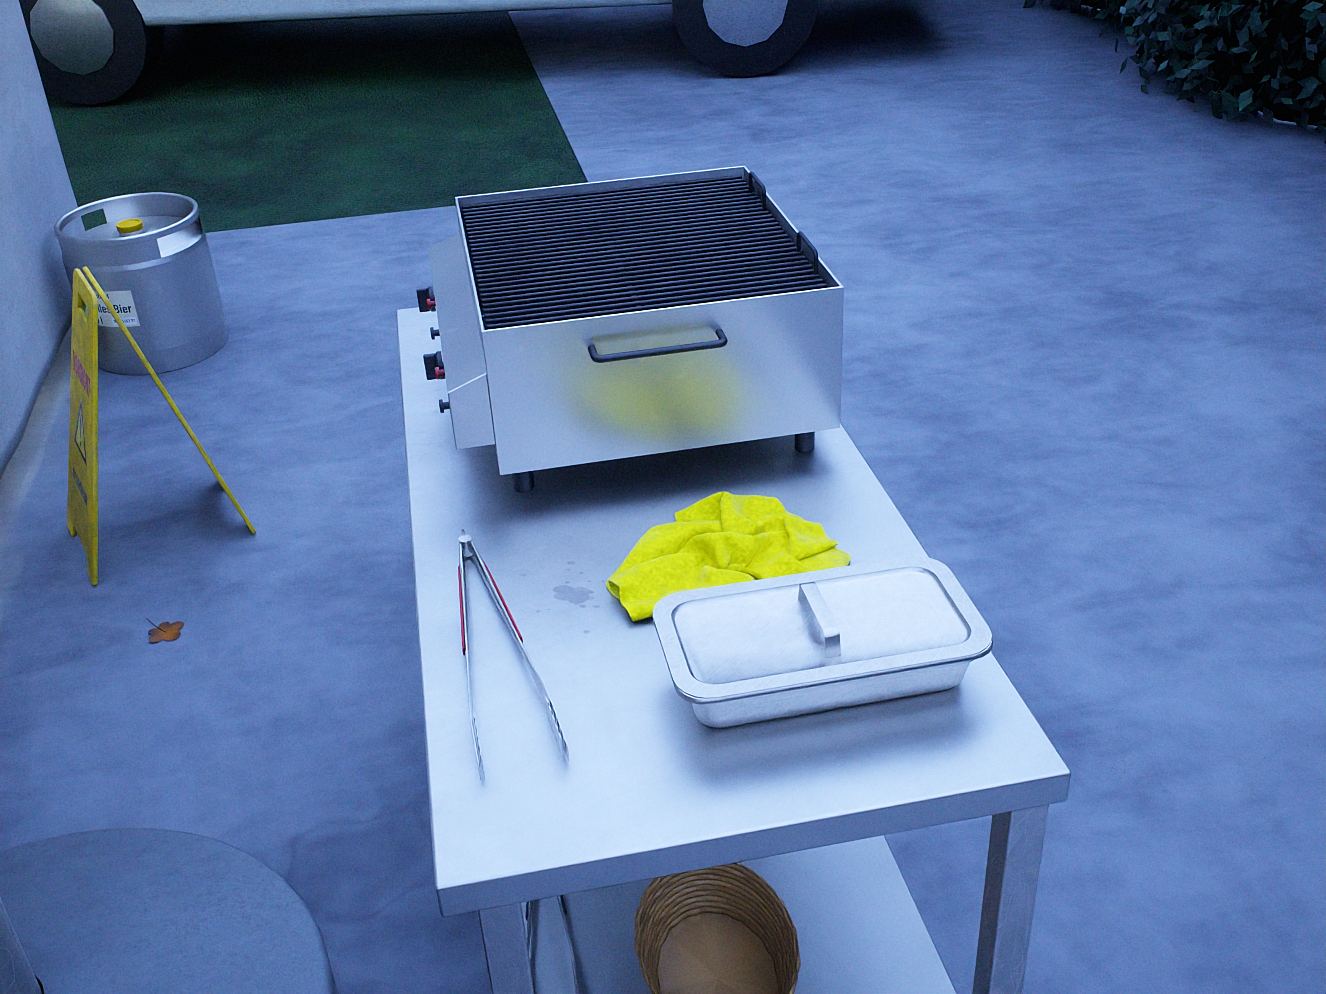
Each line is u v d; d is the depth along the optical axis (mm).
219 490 3205
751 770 1289
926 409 3404
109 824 2274
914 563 1455
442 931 2048
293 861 2183
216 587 2859
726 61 6142
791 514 1666
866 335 3790
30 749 2445
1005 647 2579
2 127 3471
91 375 2728
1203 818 2183
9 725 2505
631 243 1858
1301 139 5086
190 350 3789
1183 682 2470
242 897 1079
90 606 2820
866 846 1891
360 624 2724
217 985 995
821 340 1700
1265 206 4507
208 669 2621
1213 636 2580
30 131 3720
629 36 6991
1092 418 3326
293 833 2237
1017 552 2848
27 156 3654
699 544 1587
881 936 1757
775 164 5111
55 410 3603
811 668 1321
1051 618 2650
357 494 3161
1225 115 5383
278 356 3831
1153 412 3339
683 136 5466
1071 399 3415
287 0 6040
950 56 6357
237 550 2978
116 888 1077
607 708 1376
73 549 3012
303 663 2624
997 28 6784
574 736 1342
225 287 4290
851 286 4089
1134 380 3488
